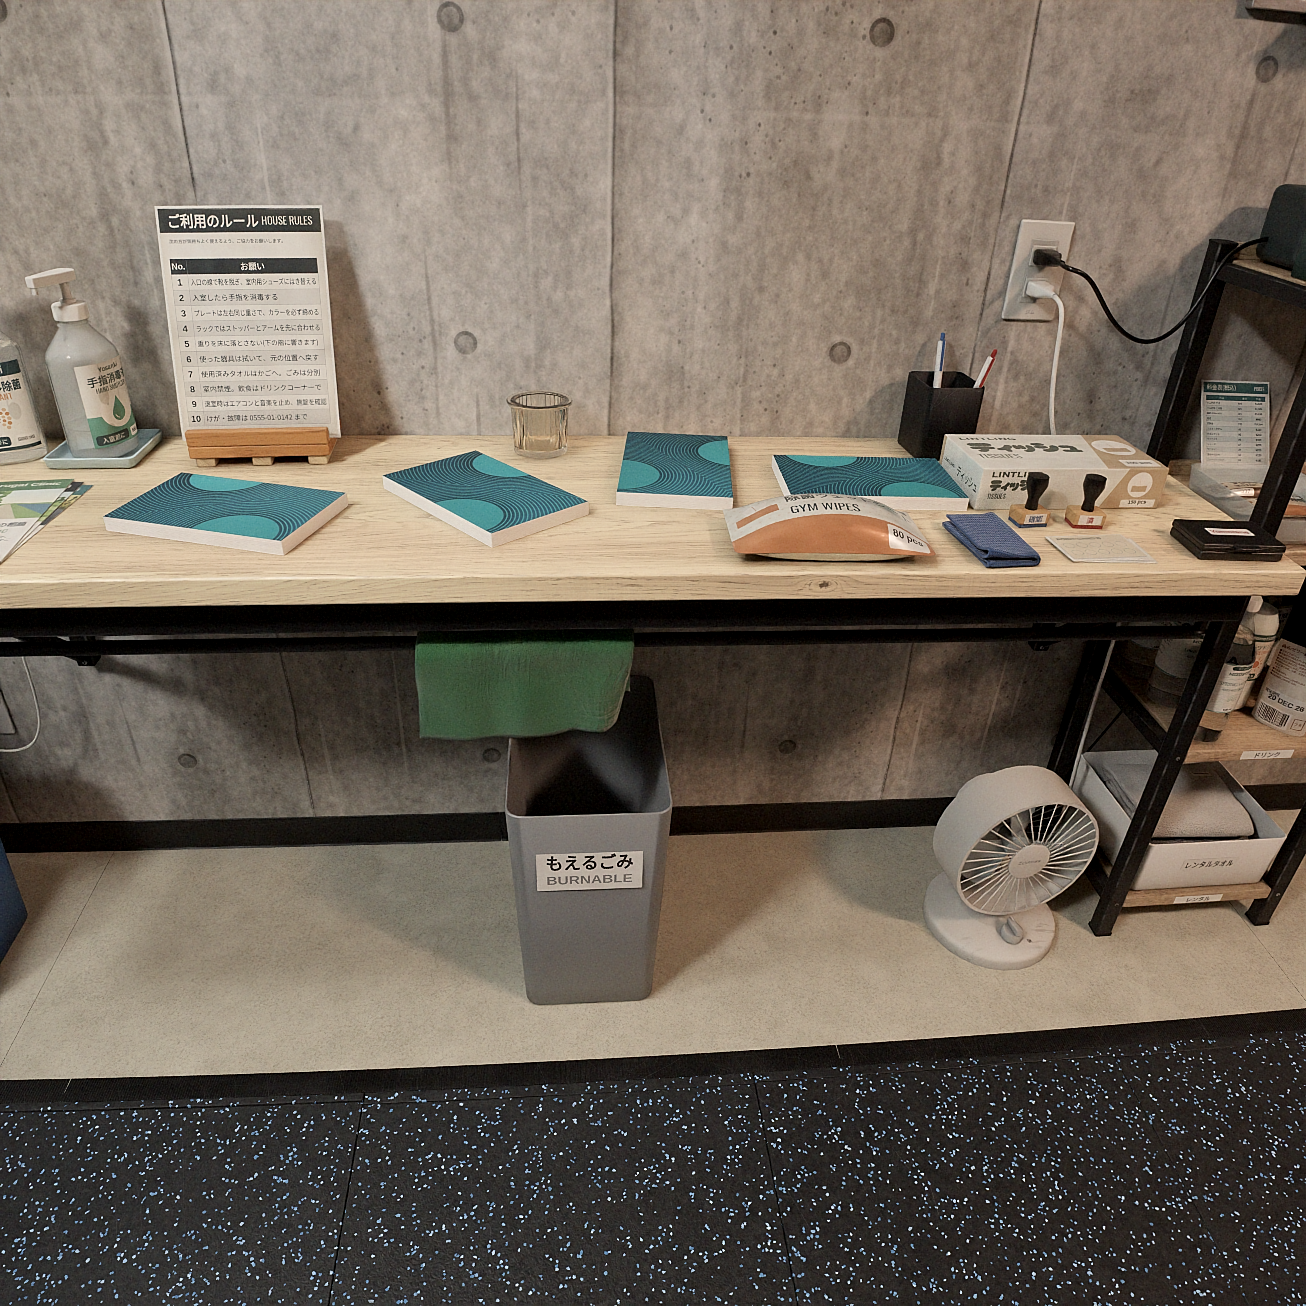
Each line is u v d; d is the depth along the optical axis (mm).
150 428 1176
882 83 1045
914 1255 1038
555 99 1027
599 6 983
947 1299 998
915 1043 1276
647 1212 1071
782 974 1370
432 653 983
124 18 947
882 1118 1180
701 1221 1064
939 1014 1318
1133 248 1165
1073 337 1220
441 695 1012
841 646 1445
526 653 994
